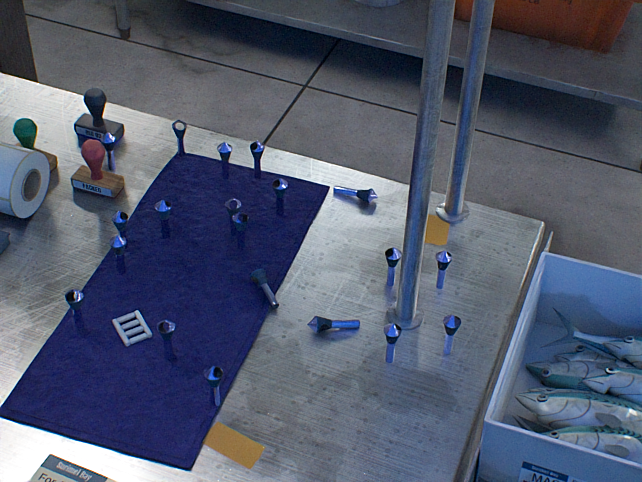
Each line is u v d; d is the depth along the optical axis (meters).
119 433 1.136
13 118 1.554
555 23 2.915
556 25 2.919
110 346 1.228
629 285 1.180
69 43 3.285
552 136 3.022
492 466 1.058
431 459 1.133
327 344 1.249
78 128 1.516
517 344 1.109
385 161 2.906
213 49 3.291
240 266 1.336
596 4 2.823
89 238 1.369
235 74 3.193
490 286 1.332
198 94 3.108
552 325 1.263
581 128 3.057
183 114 3.032
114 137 1.439
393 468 1.122
